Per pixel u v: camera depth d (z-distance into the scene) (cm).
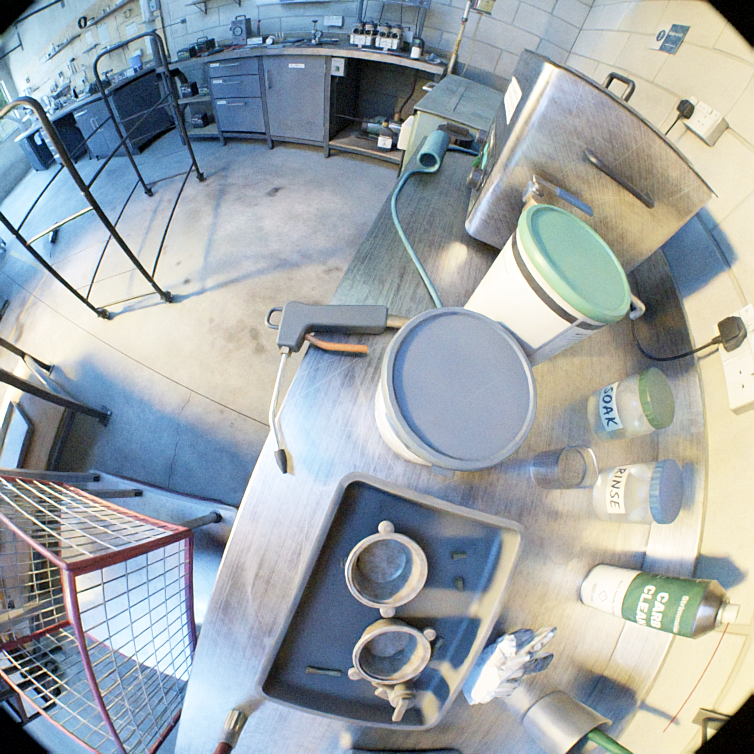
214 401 113.6
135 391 109.0
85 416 99.5
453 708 17.1
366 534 24.4
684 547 18.8
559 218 19.2
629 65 34.4
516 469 28.6
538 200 24.2
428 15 92.6
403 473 27.3
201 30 104.1
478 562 24.3
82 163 181.6
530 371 21.0
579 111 16.2
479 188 34.3
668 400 22.3
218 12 89.2
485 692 15.2
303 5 93.4
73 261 129.7
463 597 22.8
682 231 32.3
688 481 23.2
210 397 113.8
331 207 162.5
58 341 109.2
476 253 39.3
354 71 142.1
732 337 18.1
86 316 117.5
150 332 120.1
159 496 83.0
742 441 16.1
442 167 47.9
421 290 35.3
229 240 145.2
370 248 36.9
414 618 21.6
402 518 25.3
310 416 28.2
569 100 15.7
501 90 132.5
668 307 35.4
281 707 15.8
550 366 34.0
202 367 117.9
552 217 19.0
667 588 12.6
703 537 17.2
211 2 76.8
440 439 18.5
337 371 30.2
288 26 112.2
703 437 22.9
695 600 8.5
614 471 26.3
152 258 136.0
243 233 148.0
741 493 13.6
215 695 14.9
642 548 25.7
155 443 102.8
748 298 17.1
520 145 23.3
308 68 115.8
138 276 130.7
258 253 143.5
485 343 21.6
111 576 42.4
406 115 179.8
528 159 24.3
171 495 84.1
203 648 17.5
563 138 19.9
